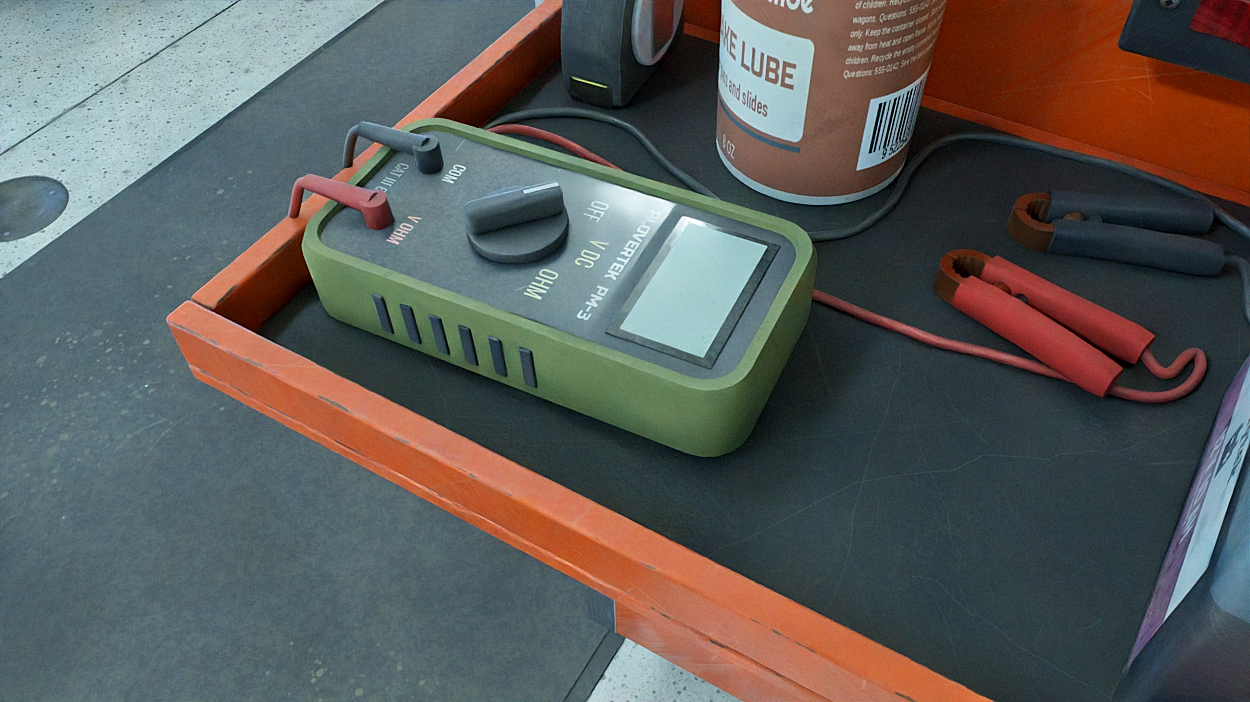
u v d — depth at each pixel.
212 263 1.728
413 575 1.343
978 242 0.425
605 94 0.479
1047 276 0.411
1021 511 0.340
